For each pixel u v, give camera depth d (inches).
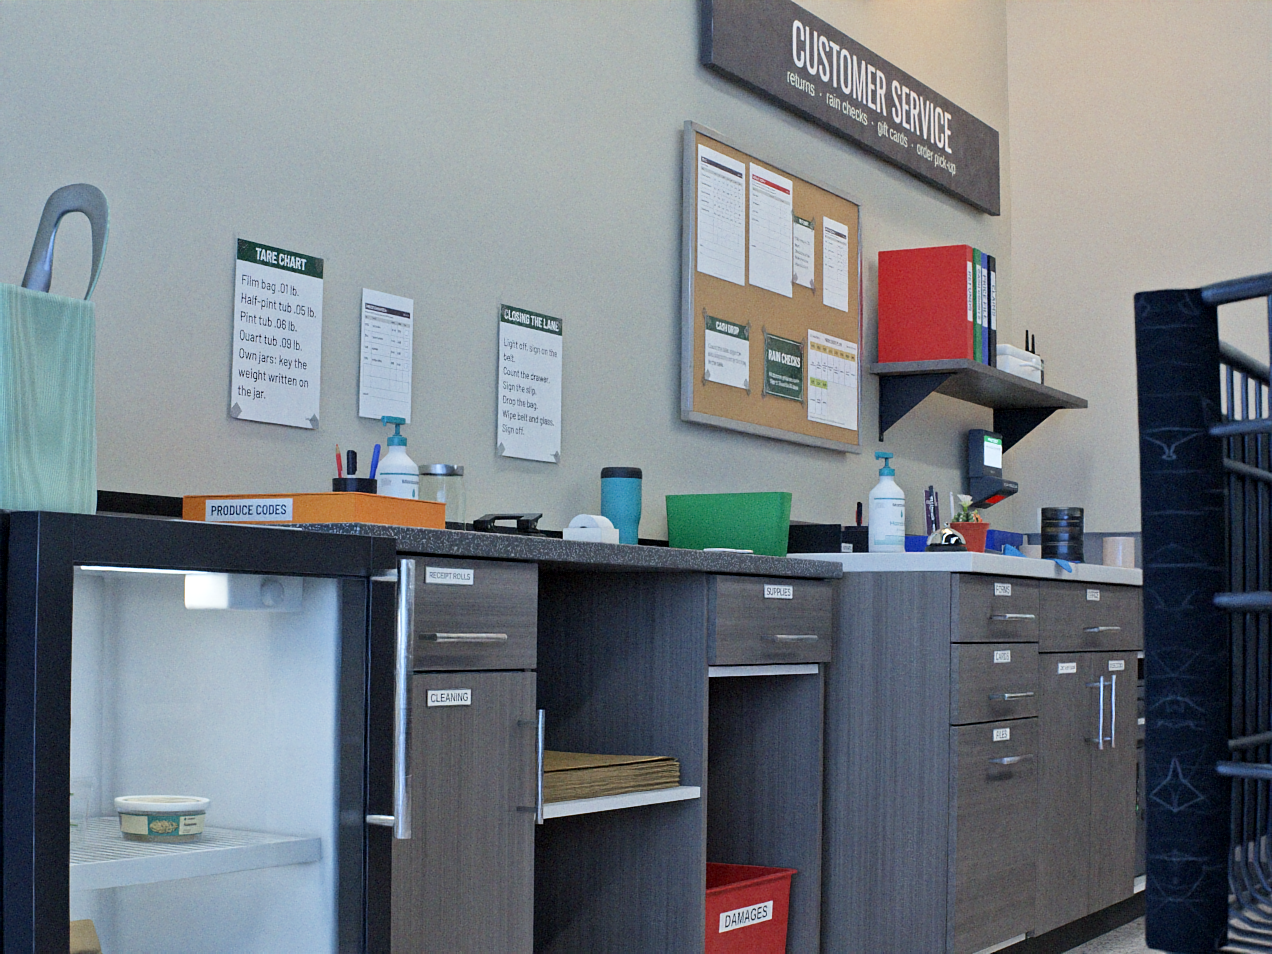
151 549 82.95
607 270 156.75
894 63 208.18
